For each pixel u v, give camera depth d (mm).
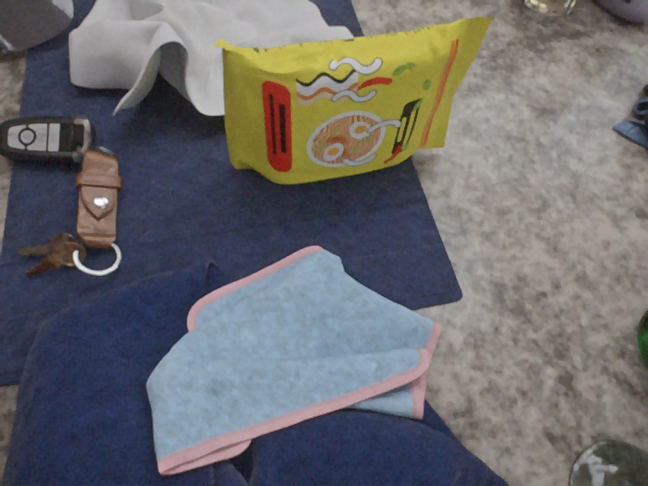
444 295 369
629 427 329
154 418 277
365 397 310
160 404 280
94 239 363
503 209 415
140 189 405
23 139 401
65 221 387
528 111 476
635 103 488
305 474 281
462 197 420
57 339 313
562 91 492
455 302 370
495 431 324
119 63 428
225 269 372
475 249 394
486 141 453
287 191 410
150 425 285
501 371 345
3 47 468
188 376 290
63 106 447
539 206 419
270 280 365
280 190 410
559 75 504
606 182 435
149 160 420
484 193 423
